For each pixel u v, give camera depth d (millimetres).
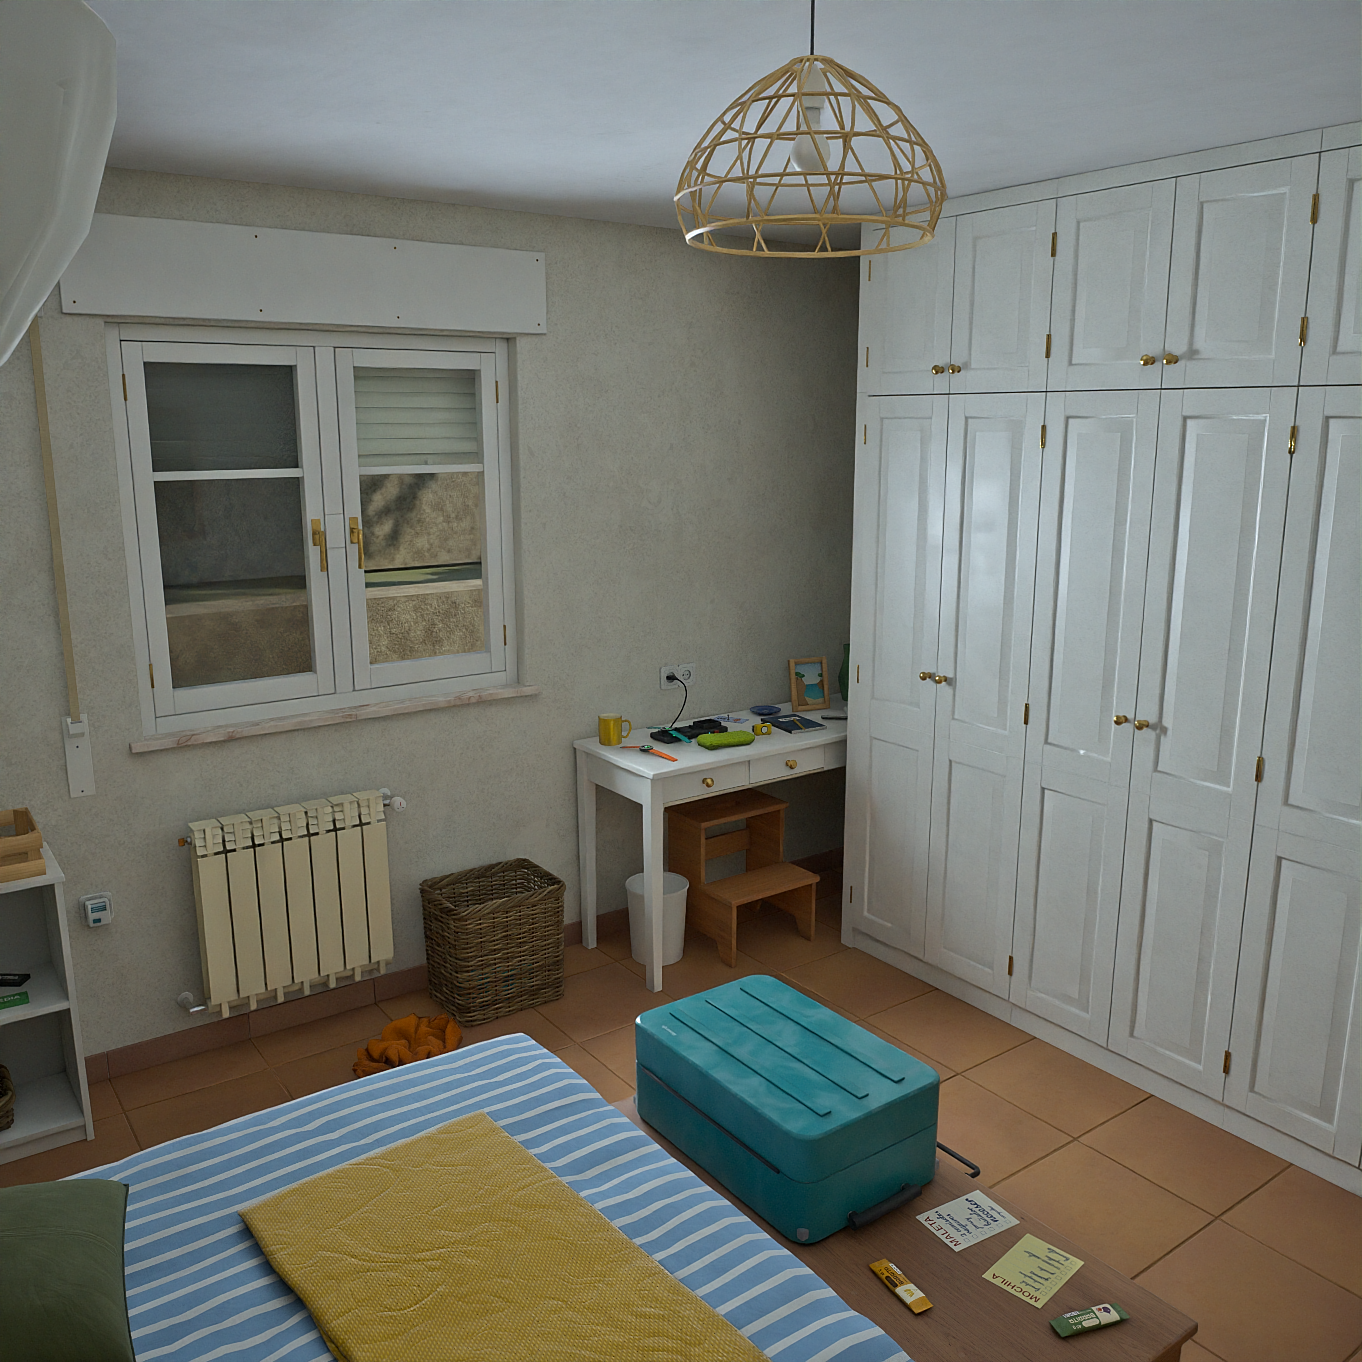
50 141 928
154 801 3308
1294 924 2866
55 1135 3023
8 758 3070
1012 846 3555
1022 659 3439
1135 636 3126
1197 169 2827
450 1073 2296
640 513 4104
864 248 3742
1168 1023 3189
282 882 3436
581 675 4075
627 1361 1561
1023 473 3353
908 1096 2071
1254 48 2044
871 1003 3809
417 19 1910
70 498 3053
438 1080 2269
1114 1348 1765
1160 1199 2829
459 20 1917
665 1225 1858
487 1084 2253
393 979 3835
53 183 946
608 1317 1642
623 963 4096
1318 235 2618
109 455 3090
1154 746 3121
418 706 3703
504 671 3959
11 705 3053
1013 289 3303
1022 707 3460
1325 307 2626
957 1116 3180
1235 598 2889
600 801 4212
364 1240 1795
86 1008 3291
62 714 3129
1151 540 3053
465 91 2330
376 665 3704
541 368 3787
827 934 4327
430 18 1906
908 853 3925
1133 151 2834
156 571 3260
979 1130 3116
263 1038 3587
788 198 3451
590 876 4155
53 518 3010
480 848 3955
